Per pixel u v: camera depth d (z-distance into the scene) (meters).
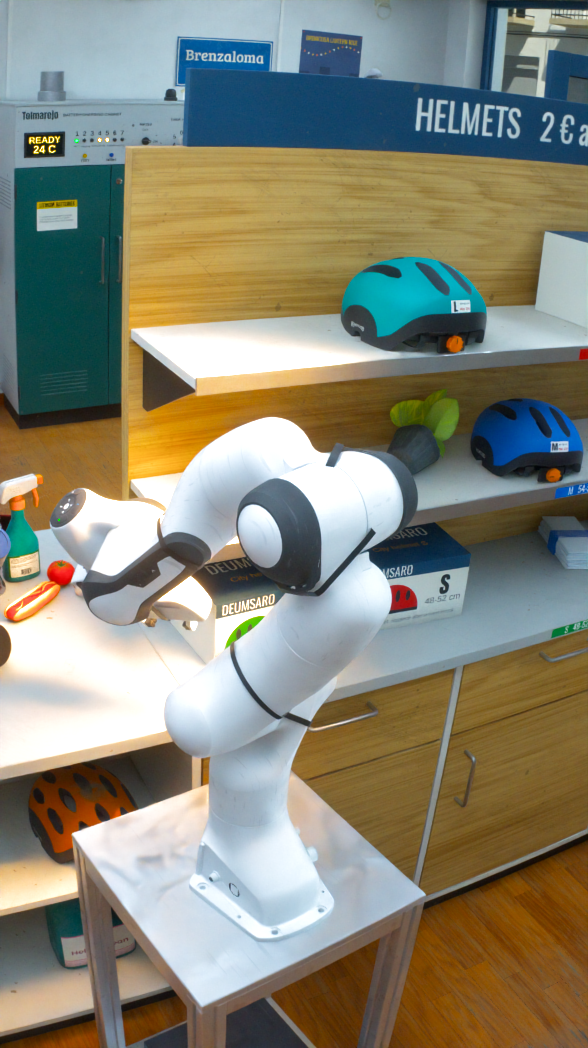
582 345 1.768
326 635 1.053
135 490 1.782
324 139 1.696
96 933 1.510
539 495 1.875
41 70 4.797
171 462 1.826
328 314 1.848
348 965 2.160
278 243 1.737
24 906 1.668
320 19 5.370
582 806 2.401
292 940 1.279
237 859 1.302
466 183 1.863
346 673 1.779
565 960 2.177
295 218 1.731
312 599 1.048
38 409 5.099
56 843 1.752
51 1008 1.860
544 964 2.167
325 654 1.073
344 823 1.508
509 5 5.382
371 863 1.428
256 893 1.280
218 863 1.324
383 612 1.052
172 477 1.820
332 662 1.086
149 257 1.637
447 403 1.884
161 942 1.258
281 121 1.644
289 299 1.796
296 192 1.709
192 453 1.839
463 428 2.123
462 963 2.172
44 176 4.585
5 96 4.772
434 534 1.993
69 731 1.570
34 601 1.878
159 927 1.284
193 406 1.798
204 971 1.217
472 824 2.189
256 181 1.665
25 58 4.728
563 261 1.930
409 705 1.897
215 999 1.174
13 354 5.000
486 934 2.260
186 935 1.274
